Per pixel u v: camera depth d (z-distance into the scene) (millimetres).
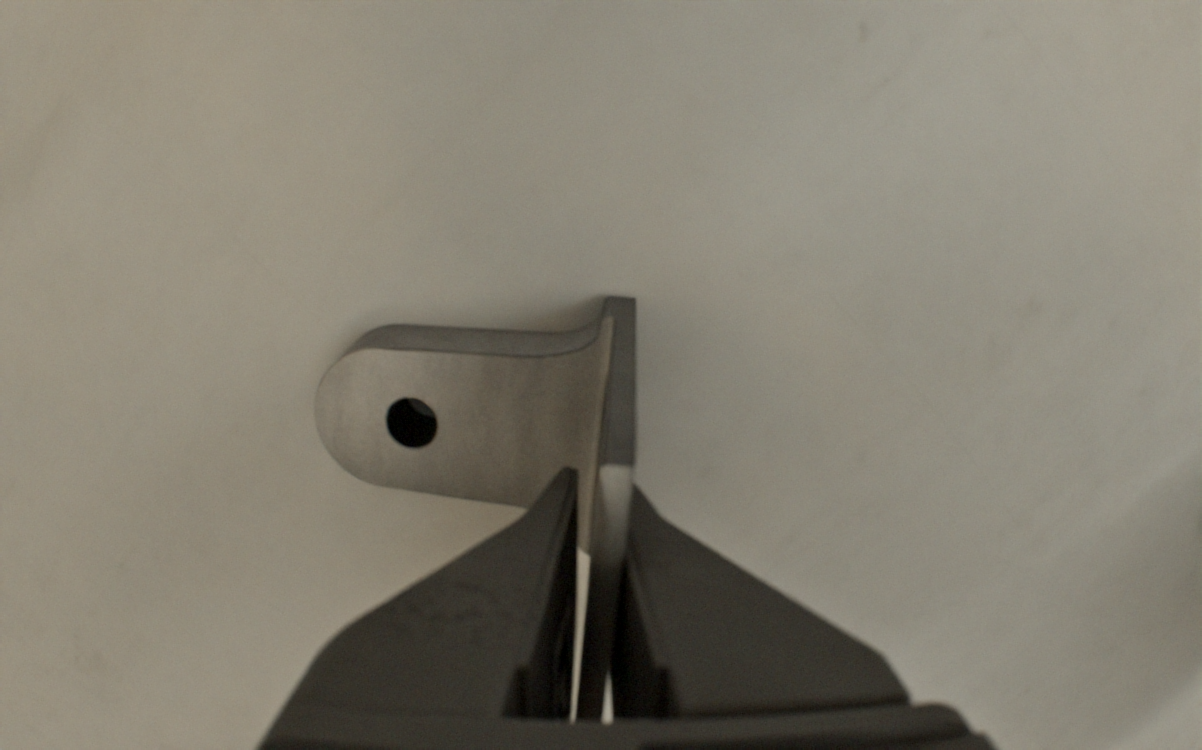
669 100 145
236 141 150
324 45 143
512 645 72
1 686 222
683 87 144
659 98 145
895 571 182
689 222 154
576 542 125
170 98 147
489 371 150
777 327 161
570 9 139
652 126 148
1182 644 191
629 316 146
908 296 157
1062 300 155
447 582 87
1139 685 197
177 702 212
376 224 157
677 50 142
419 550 185
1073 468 170
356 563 187
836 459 172
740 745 57
